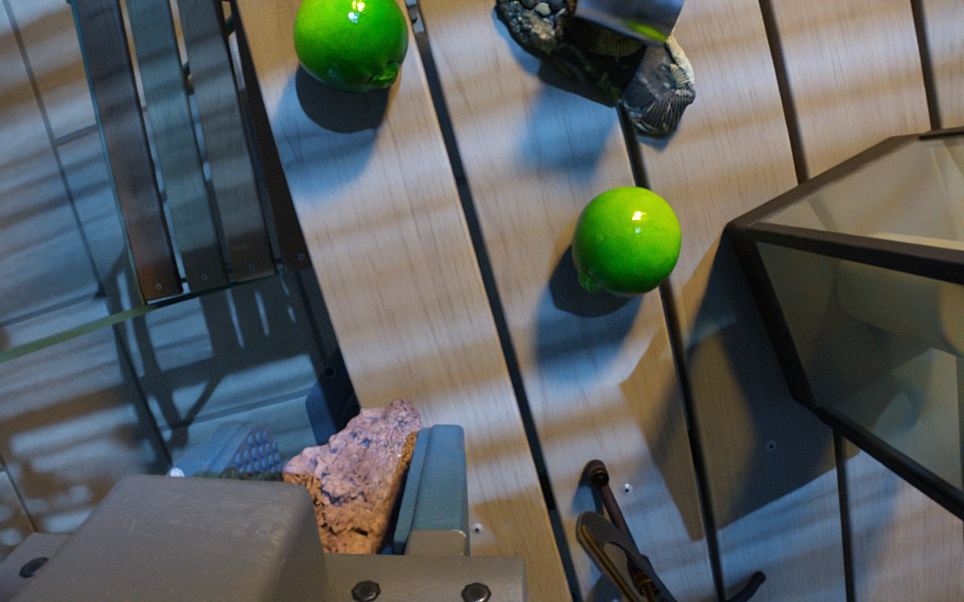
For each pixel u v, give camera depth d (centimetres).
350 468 15.0
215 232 60.9
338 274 32.8
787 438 35.3
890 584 37.9
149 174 59.2
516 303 33.3
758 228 28.2
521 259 32.8
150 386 110.5
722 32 30.6
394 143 31.5
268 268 61.4
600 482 33.5
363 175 31.8
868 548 37.2
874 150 30.5
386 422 16.4
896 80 31.2
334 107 31.0
